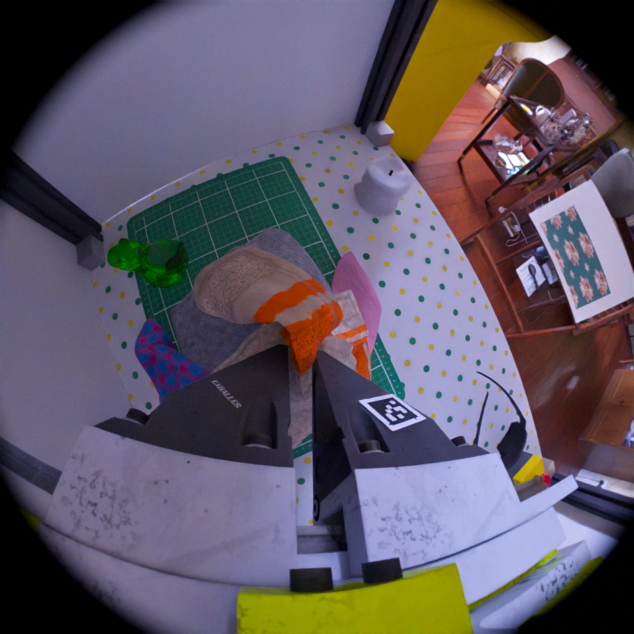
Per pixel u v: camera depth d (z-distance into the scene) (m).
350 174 0.379
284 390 0.067
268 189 0.348
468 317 0.375
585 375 1.550
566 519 0.241
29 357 0.129
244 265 0.112
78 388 0.186
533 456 0.324
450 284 0.377
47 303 0.174
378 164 0.311
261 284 0.101
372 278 0.355
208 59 0.168
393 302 0.355
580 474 1.384
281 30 0.168
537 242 1.054
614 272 0.597
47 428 0.121
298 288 0.102
